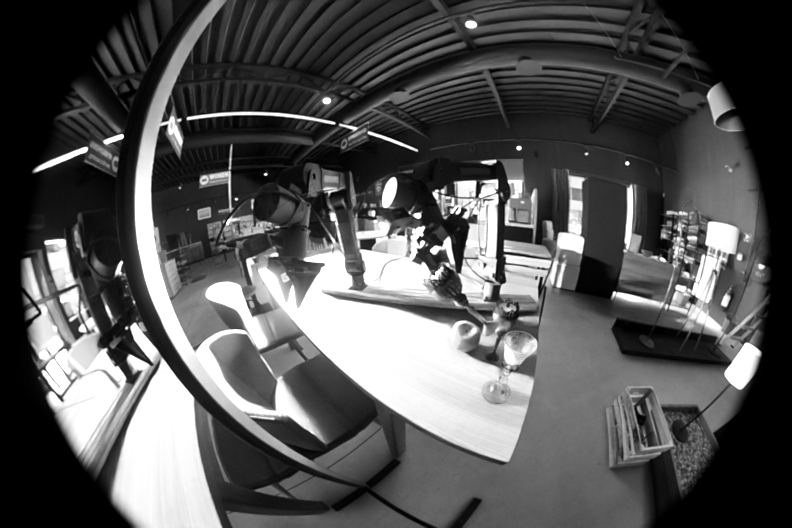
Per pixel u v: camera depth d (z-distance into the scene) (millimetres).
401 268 1064
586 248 1645
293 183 273
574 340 1046
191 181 4581
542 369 905
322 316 577
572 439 291
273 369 1056
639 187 1309
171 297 1757
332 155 8186
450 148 5421
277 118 3420
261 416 189
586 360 776
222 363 314
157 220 3240
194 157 2971
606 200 1221
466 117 4463
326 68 1966
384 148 7228
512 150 4116
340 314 592
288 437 225
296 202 256
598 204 1343
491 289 554
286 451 121
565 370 800
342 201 520
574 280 1869
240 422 80
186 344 66
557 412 524
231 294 840
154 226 3121
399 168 6584
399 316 574
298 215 268
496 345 344
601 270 1499
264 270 1135
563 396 609
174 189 3787
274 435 211
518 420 184
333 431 380
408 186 320
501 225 474
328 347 428
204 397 57
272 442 109
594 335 976
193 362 65
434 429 210
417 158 6383
